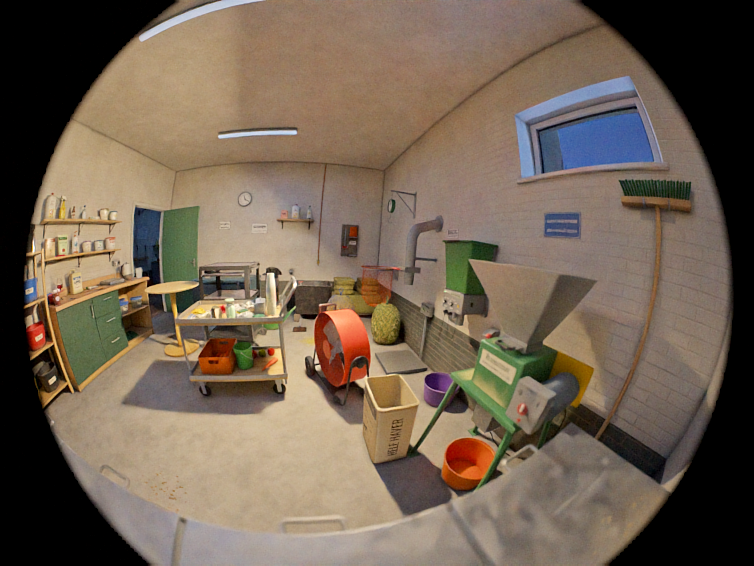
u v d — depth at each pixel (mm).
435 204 2249
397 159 3308
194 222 2868
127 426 610
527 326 672
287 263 3852
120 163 1065
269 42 695
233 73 920
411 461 1106
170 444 739
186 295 3080
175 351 1801
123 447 435
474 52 804
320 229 3899
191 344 2064
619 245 559
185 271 2992
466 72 1070
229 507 545
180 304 3066
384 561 156
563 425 773
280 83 1269
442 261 2163
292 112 1840
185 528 97
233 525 448
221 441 979
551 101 696
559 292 524
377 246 4288
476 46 732
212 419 1140
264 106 1604
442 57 952
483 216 1546
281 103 1617
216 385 1542
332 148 2980
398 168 3276
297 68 1100
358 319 1721
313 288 3460
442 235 2148
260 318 1429
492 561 120
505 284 710
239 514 530
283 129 2175
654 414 260
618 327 572
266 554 129
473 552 152
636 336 466
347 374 1551
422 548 180
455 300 1549
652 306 375
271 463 949
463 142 1651
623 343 534
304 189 3637
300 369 2117
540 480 271
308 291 3449
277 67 1027
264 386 1721
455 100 1524
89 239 858
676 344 237
